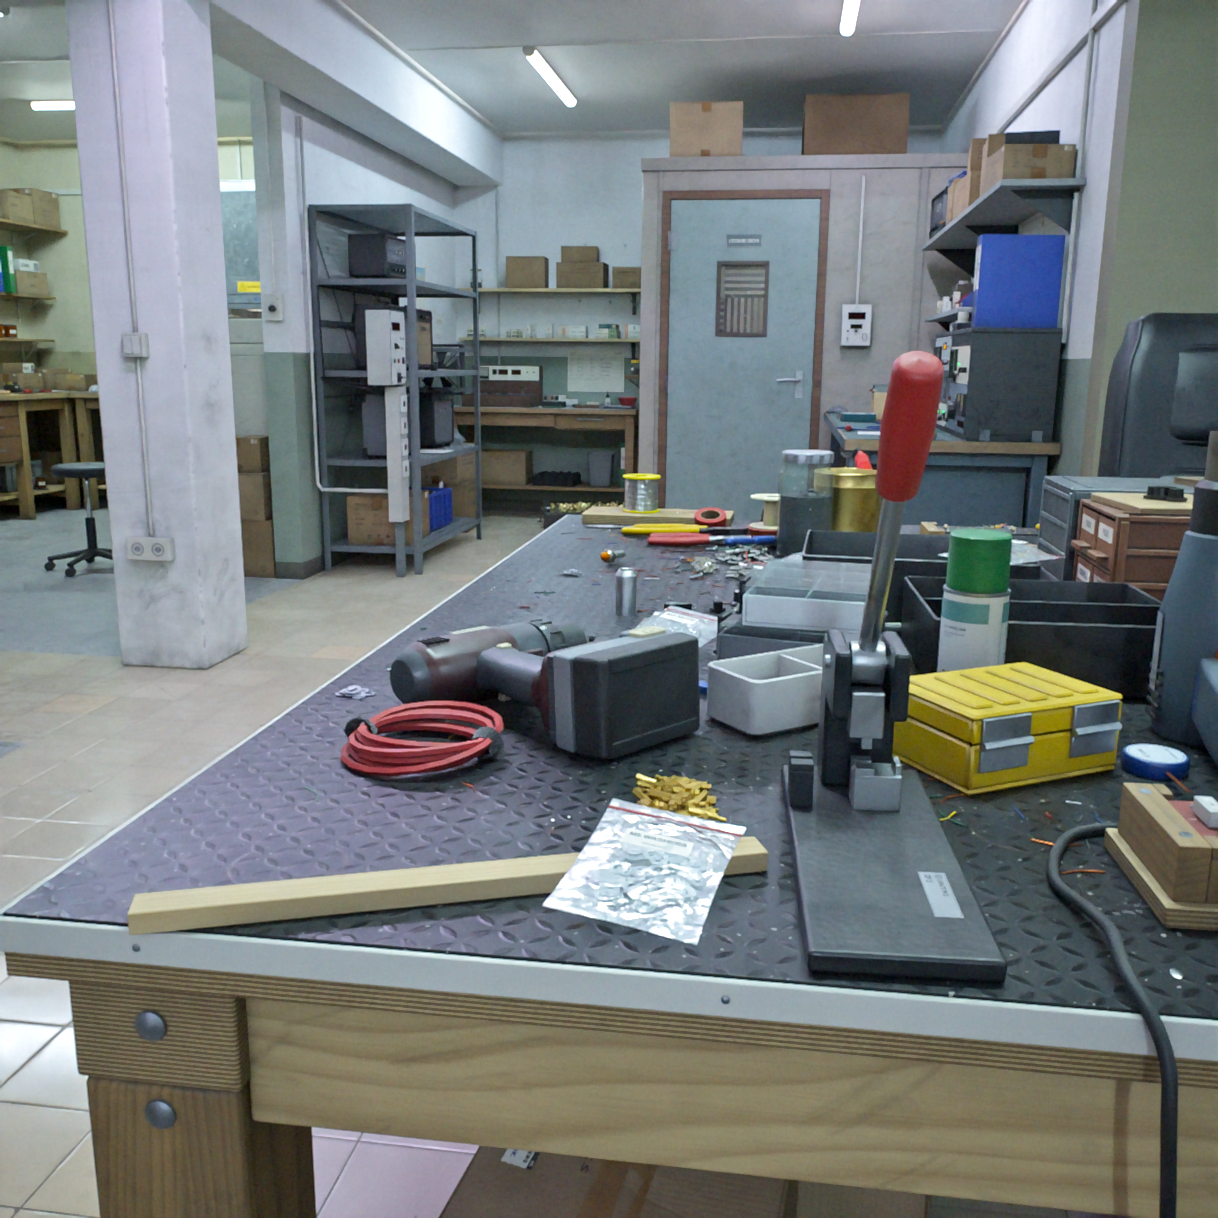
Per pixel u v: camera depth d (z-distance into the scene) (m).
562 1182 0.951
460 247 8.253
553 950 0.541
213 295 4.088
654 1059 0.570
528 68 6.262
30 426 8.853
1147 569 1.175
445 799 0.725
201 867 0.625
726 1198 0.935
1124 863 0.628
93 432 8.969
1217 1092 0.531
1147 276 3.440
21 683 3.961
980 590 0.887
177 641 4.144
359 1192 1.563
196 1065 0.596
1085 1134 0.545
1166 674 0.845
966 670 0.836
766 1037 0.524
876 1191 1.151
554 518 6.788
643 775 0.771
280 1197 0.657
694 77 6.420
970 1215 1.533
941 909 0.560
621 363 8.259
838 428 4.696
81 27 3.724
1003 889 0.609
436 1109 0.594
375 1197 1.554
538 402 8.129
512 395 7.900
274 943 0.547
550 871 0.597
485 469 8.174
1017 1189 0.556
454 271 8.280
